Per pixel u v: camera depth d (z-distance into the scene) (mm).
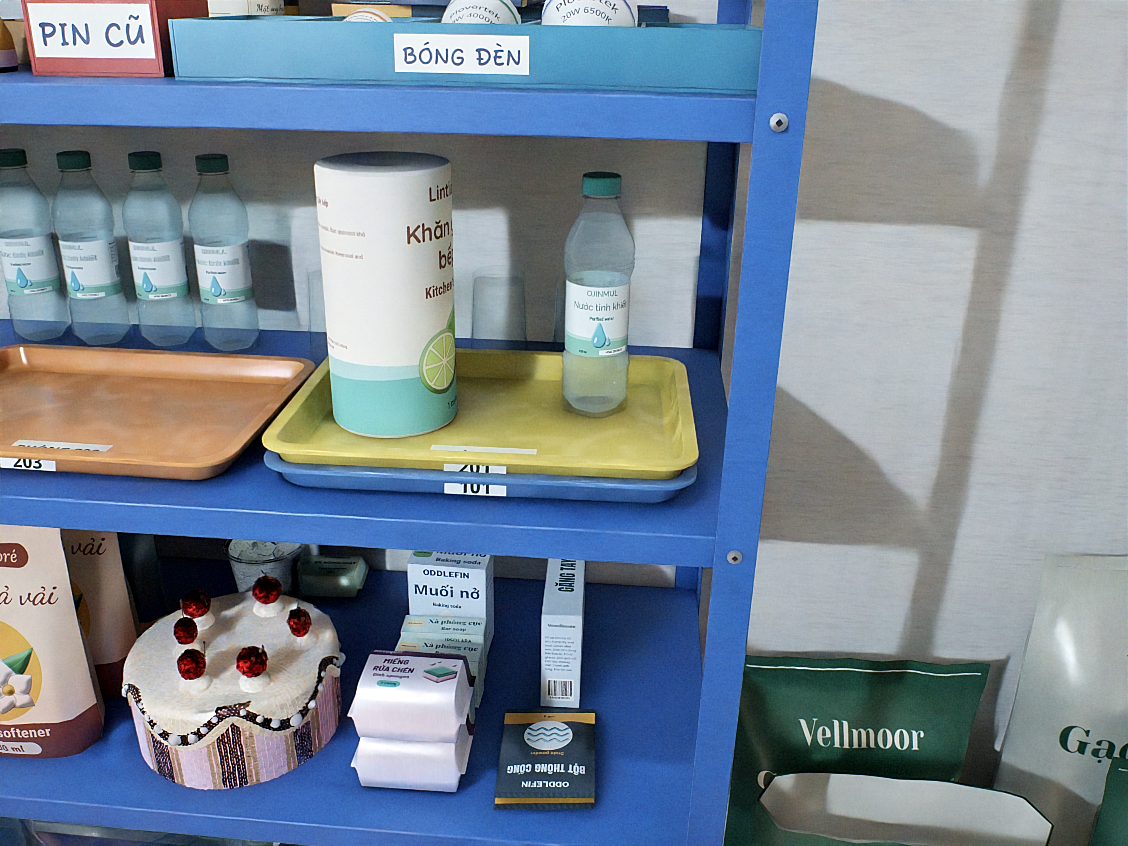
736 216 1099
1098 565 1129
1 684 941
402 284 803
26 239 1082
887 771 1220
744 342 686
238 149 1115
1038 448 1179
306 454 784
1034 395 1153
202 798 937
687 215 1103
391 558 1318
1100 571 1132
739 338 685
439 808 933
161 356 1031
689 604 1255
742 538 748
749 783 1258
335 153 1108
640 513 787
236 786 948
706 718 819
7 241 1080
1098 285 1096
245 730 924
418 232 793
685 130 636
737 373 696
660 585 1300
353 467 794
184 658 928
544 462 773
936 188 1069
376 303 805
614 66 647
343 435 862
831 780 1089
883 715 1229
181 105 656
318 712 983
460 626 1097
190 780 945
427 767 929
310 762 985
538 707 1069
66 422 919
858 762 1218
